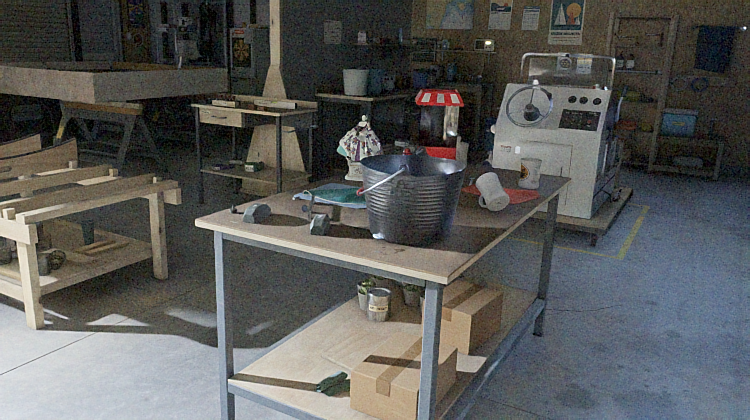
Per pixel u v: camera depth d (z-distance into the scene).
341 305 2.804
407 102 6.031
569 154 4.467
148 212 4.888
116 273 3.634
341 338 2.494
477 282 2.927
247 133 9.031
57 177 3.391
